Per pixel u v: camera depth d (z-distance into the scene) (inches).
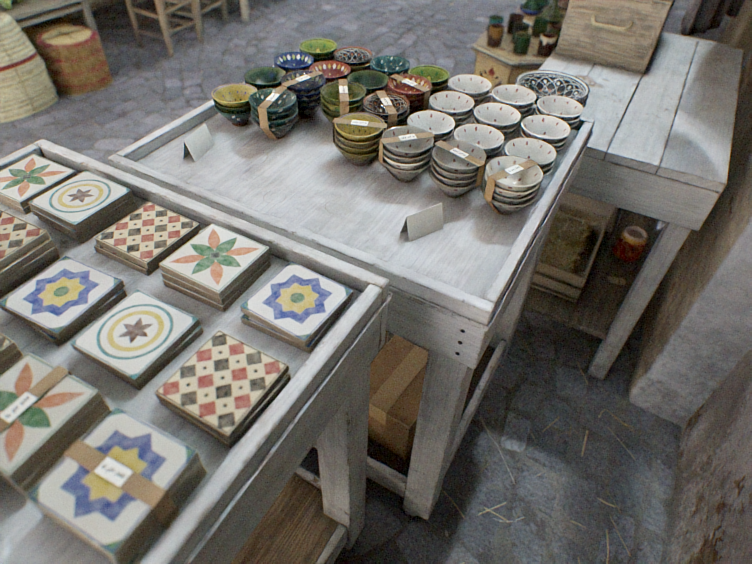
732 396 48.03
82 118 103.73
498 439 56.33
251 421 19.95
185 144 35.49
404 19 150.70
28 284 23.90
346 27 144.47
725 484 42.42
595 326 58.78
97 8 148.75
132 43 131.79
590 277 64.53
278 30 141.26
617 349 58.04
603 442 56.44
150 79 117.48
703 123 48.96
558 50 59.63
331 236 30.78
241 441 18.72
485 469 53.78
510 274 27.65
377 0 162.12
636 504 51.64
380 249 30.08
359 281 24.99
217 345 21.71
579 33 57.51
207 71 121.18
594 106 50.84
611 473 53.94
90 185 28.84
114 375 21.53
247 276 24.86
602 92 53.16
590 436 56.91
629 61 56.78
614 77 55.93
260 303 23.48
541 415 58.61
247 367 20.96
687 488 49.66
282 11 152.26
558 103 39.73
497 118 38.61
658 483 53.32
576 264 63.44
